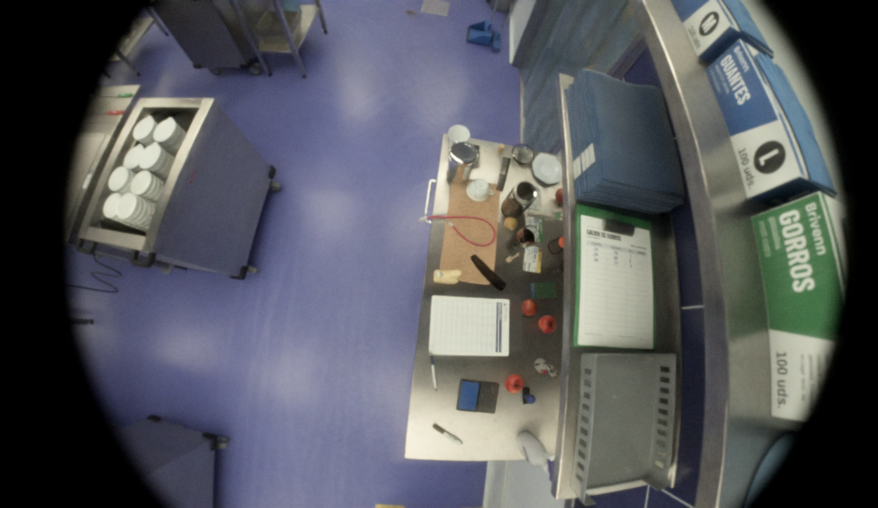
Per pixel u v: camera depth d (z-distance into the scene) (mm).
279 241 1832
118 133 994
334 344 1723
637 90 652
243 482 1383
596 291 589
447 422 906
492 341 1001
